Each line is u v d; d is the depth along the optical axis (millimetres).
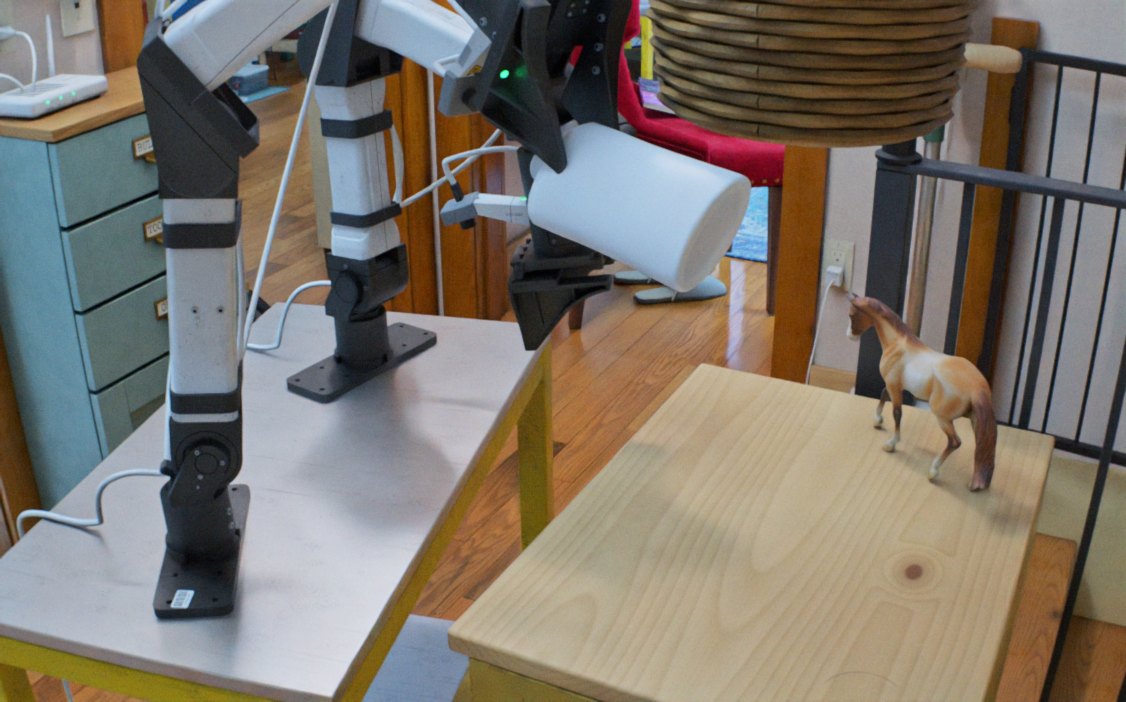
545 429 1522
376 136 1268
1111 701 2311
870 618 957
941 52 781
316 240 3725
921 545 1051
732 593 993
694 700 871
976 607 964
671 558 1041
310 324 1506
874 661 906
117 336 1777
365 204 1278
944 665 898
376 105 1258
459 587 2084
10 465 1887
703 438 1237
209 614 957
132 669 918
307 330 1489
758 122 794
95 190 1679
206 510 997
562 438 2575
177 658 906
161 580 985
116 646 915
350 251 1298
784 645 928
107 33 1905
